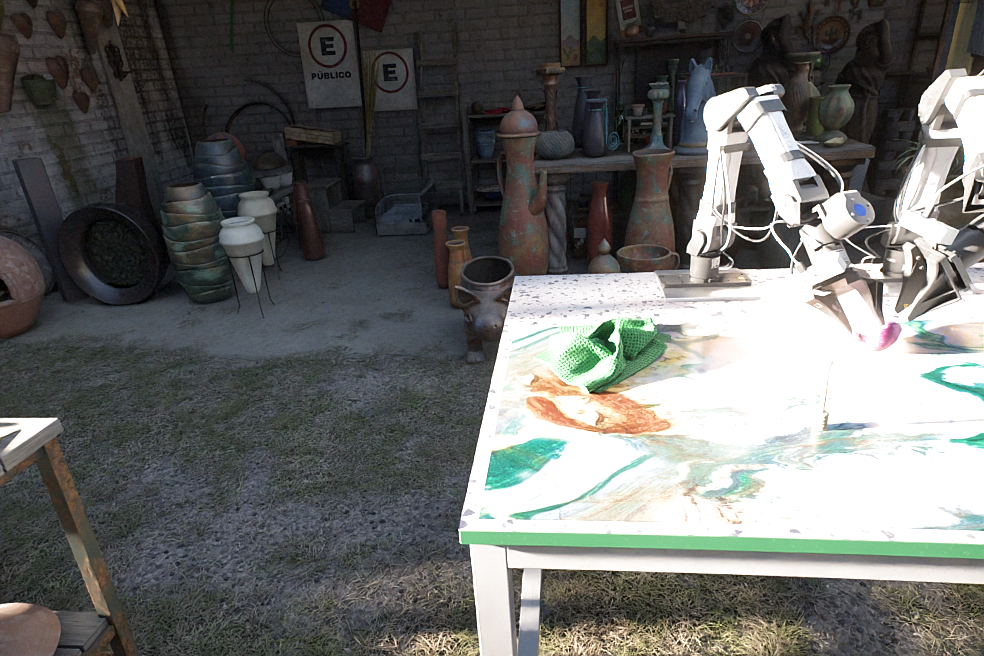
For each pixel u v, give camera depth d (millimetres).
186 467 2545
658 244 3686
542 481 837
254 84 6525
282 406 2947
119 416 2944
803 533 727
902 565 734
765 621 1709
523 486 830
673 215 4896
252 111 6632
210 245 4168
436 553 2013
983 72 1140
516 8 5998
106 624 1527
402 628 1743
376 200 6448
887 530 725
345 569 1975
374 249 5387
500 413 1003
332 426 2764
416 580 1915
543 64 4437
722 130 1282
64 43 5205
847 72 5678
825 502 770
